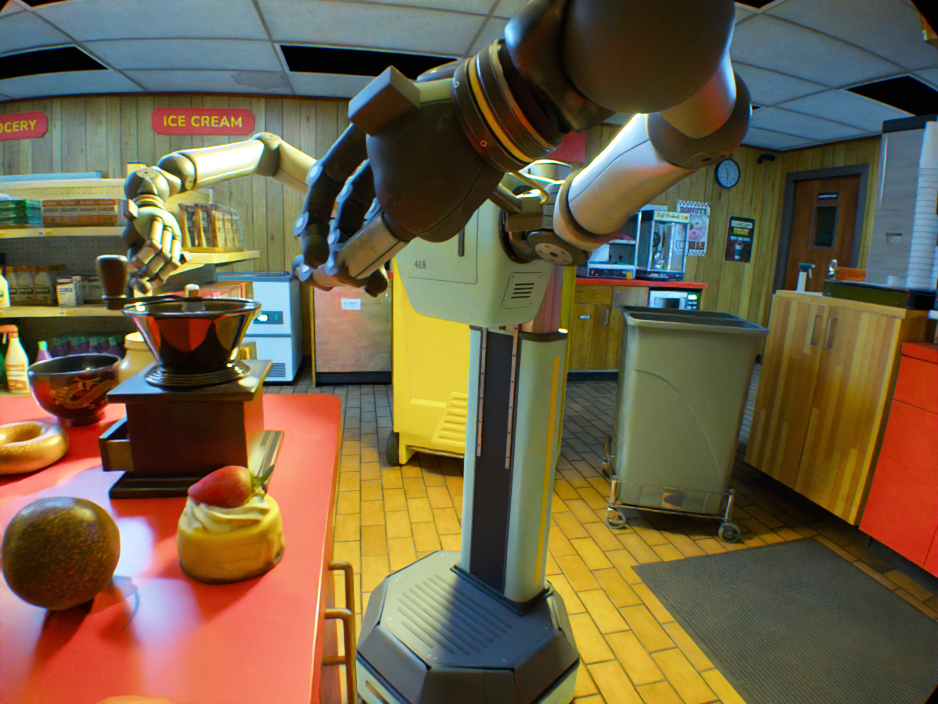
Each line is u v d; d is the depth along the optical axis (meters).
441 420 2.328
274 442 0.564
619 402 2.216
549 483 1.147
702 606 1.546
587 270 4.223
